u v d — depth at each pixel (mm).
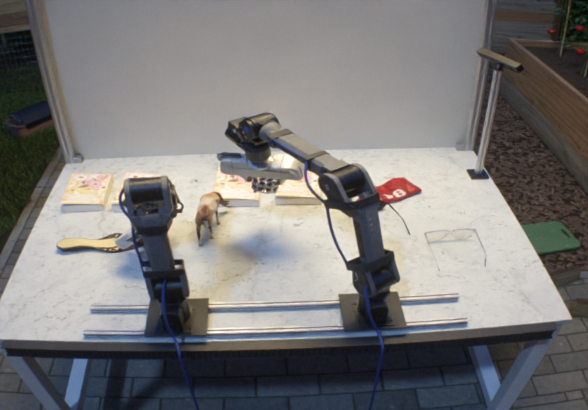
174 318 1308
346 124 2044
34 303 1456
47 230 1731
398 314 1383
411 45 1831
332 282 1523
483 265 1564
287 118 2019
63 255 1627
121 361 2218
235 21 1753
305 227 1727
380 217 1763
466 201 1828
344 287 1506
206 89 1924
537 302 1430
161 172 2007
